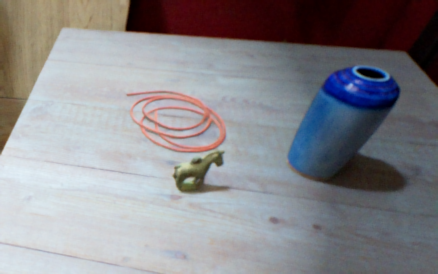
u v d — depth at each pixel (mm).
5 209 505
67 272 434
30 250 457
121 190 522
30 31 987
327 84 461
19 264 443
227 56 779
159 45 824
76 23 947
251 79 713
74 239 466
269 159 556
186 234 466
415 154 553
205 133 604
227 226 472
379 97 428
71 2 916
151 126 621
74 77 741
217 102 664
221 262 436
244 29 1230
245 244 452
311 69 731
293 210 487
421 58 990
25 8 950
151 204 502
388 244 446
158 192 517
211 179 531
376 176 524
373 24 1143
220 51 795
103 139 602
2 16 976
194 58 778
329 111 460
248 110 644
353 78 440
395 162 542
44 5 934
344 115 450
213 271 428
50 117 649
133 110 655
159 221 481
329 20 1161
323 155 490
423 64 995
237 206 495
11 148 594
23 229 480
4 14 972
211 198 506
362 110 438
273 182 523
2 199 518
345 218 475
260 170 540
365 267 425
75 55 805
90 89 708
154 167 552
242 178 530
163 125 614
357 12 1132
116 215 491
